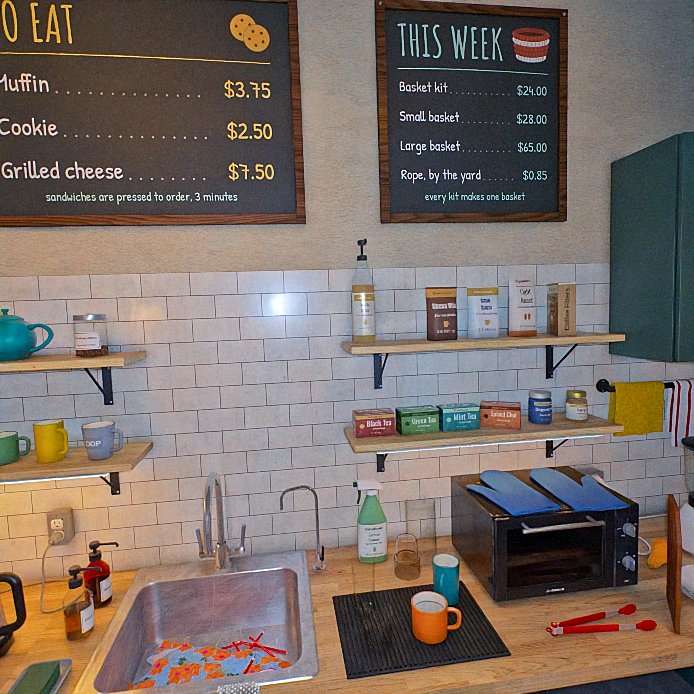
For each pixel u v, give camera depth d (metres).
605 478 1.745
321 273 1.536
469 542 1.417
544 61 1.577
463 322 1.619
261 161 1.470
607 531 1.285
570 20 1.593
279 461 1.563
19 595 1.152
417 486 1.640
